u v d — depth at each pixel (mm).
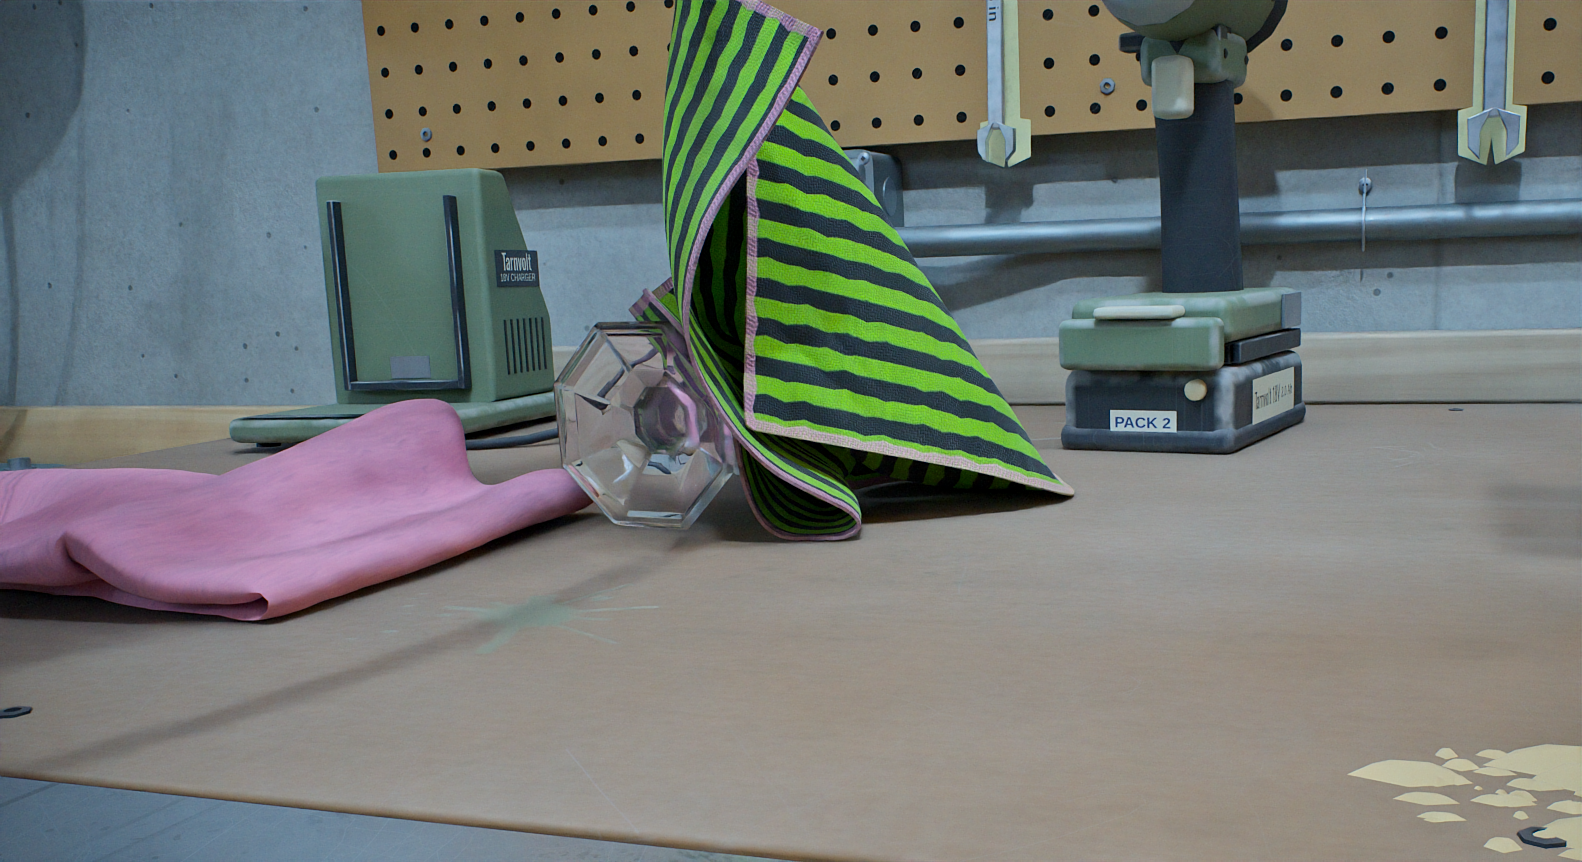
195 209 1047
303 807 259
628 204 942
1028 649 338
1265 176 818
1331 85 777
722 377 469
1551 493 511
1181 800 243
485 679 330
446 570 451
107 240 1077
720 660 338
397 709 310
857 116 860
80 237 1084
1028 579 409
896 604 386
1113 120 815
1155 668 319
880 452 485
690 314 470
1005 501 538
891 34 845
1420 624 346
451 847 171
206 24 1016
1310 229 799
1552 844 218
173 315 1070
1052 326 871
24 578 403
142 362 1087
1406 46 762
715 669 331
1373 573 401
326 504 466
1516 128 732
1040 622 362
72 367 1109
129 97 1047
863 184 503
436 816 250
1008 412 519
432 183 804
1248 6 665
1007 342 859
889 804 246
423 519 451
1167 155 683
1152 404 644
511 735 290
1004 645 342
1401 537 447
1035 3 816
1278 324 696
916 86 846
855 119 860
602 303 960
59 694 330
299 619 394
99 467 733
